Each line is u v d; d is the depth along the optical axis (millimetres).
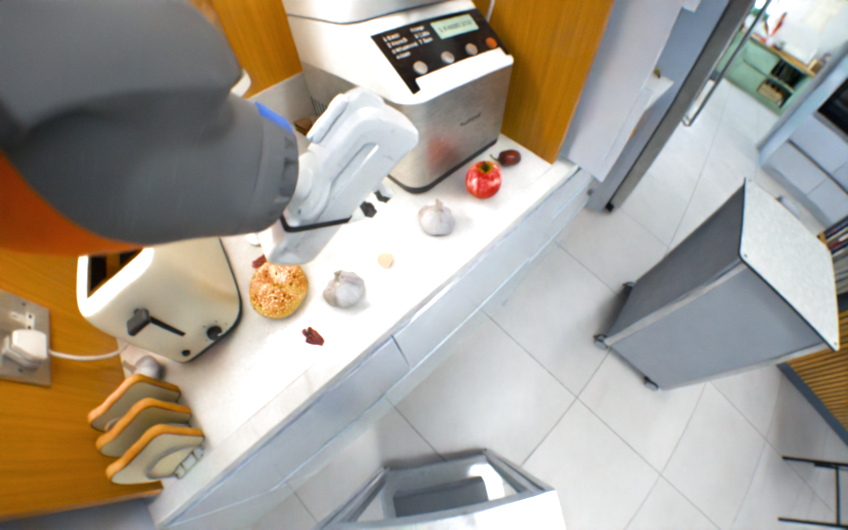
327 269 450
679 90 928
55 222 69
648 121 1102
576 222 1645
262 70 496
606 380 1212
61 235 75
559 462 1048
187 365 364
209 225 149
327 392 419
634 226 1648
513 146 599
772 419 1031
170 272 265
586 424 1121
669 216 1705
